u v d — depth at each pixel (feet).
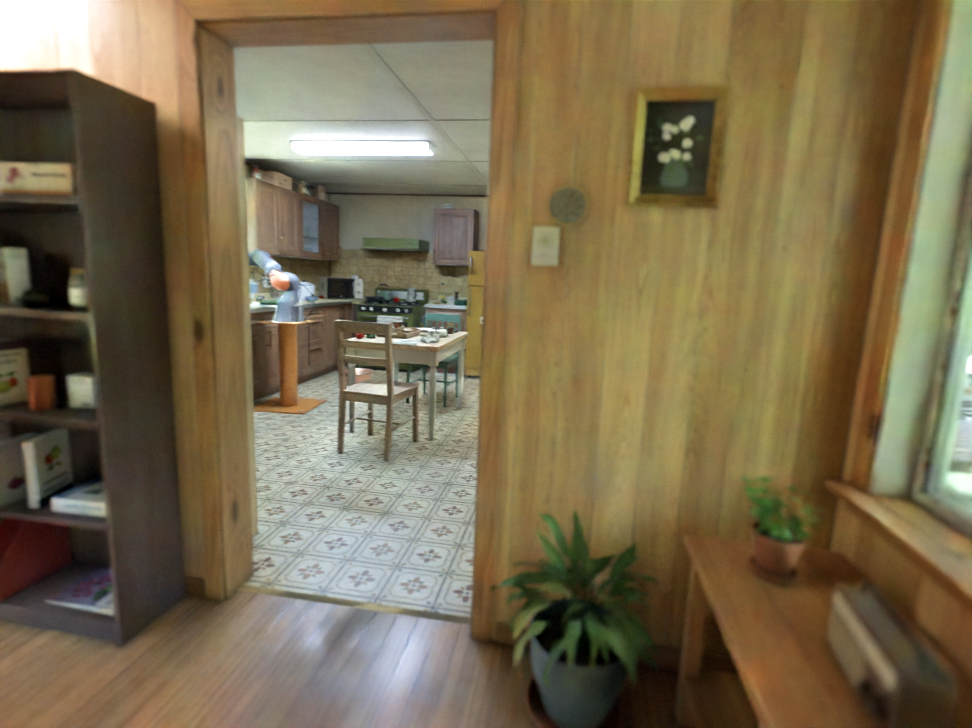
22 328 6.038
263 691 4.943
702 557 4.335
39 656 5.258
